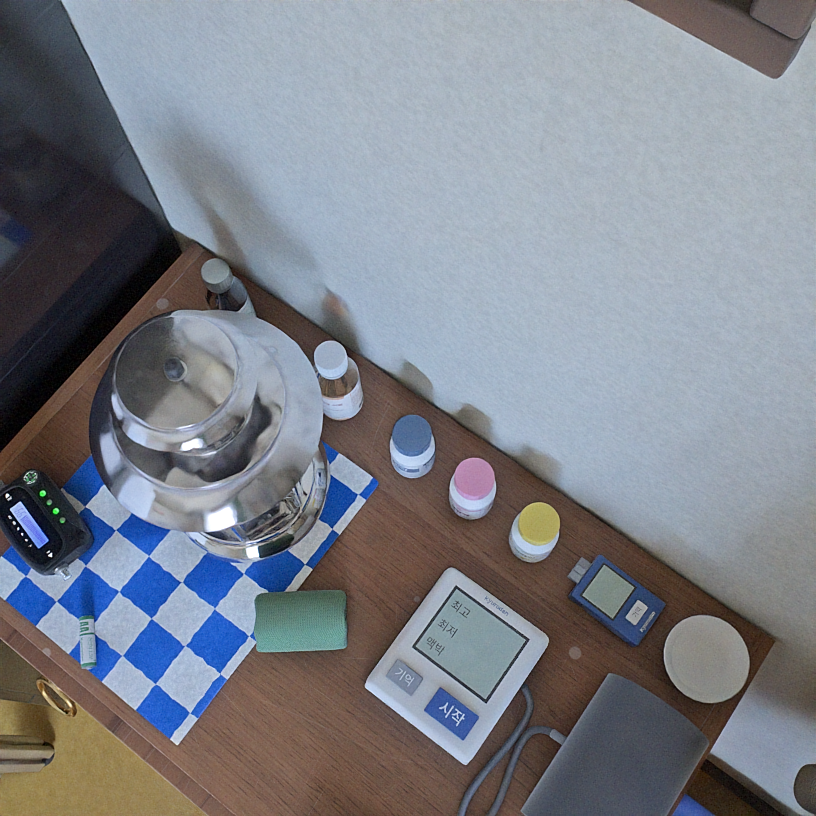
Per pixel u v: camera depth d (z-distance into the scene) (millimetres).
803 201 434
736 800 1764
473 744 866
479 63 503
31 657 961
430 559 969
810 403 565
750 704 1204
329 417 1012
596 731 829
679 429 703
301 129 699
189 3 652
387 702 882
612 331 647
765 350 550
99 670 933
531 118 513
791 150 414
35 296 977
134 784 1790
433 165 620
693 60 408
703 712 915
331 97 633
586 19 429
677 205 494
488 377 864
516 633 898
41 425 1025
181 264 1089
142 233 1074
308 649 910
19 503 966
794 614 857
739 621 943
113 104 910
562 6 432
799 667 966
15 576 967
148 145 941
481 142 562
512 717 916
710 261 515
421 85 554
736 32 361
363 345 1021
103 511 988
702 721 912
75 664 939
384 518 984
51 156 879
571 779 813
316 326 1060
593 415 782
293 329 1059
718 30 366
